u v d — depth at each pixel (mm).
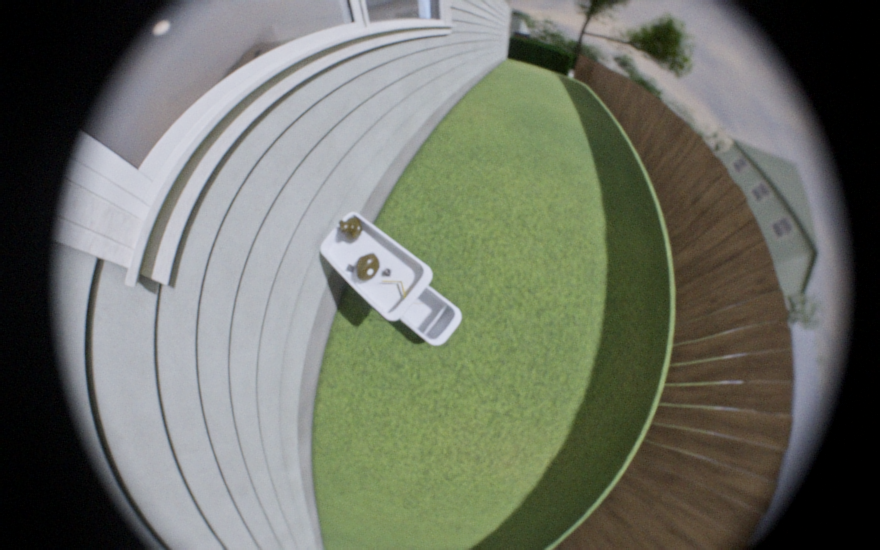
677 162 582
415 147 1154
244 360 356
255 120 157
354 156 682
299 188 483
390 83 565
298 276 617
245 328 374
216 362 214
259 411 383
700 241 511
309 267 678
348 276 676
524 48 1923
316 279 734
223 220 222
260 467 224
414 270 678
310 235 626
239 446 173
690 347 525
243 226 306
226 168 156
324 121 417
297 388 663
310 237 629
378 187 967
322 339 856
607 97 1546
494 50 1450
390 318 597
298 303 653
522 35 1693
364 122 610
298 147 384
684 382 460
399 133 908
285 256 531
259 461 241
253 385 380
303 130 360
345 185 712
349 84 385
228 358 279
